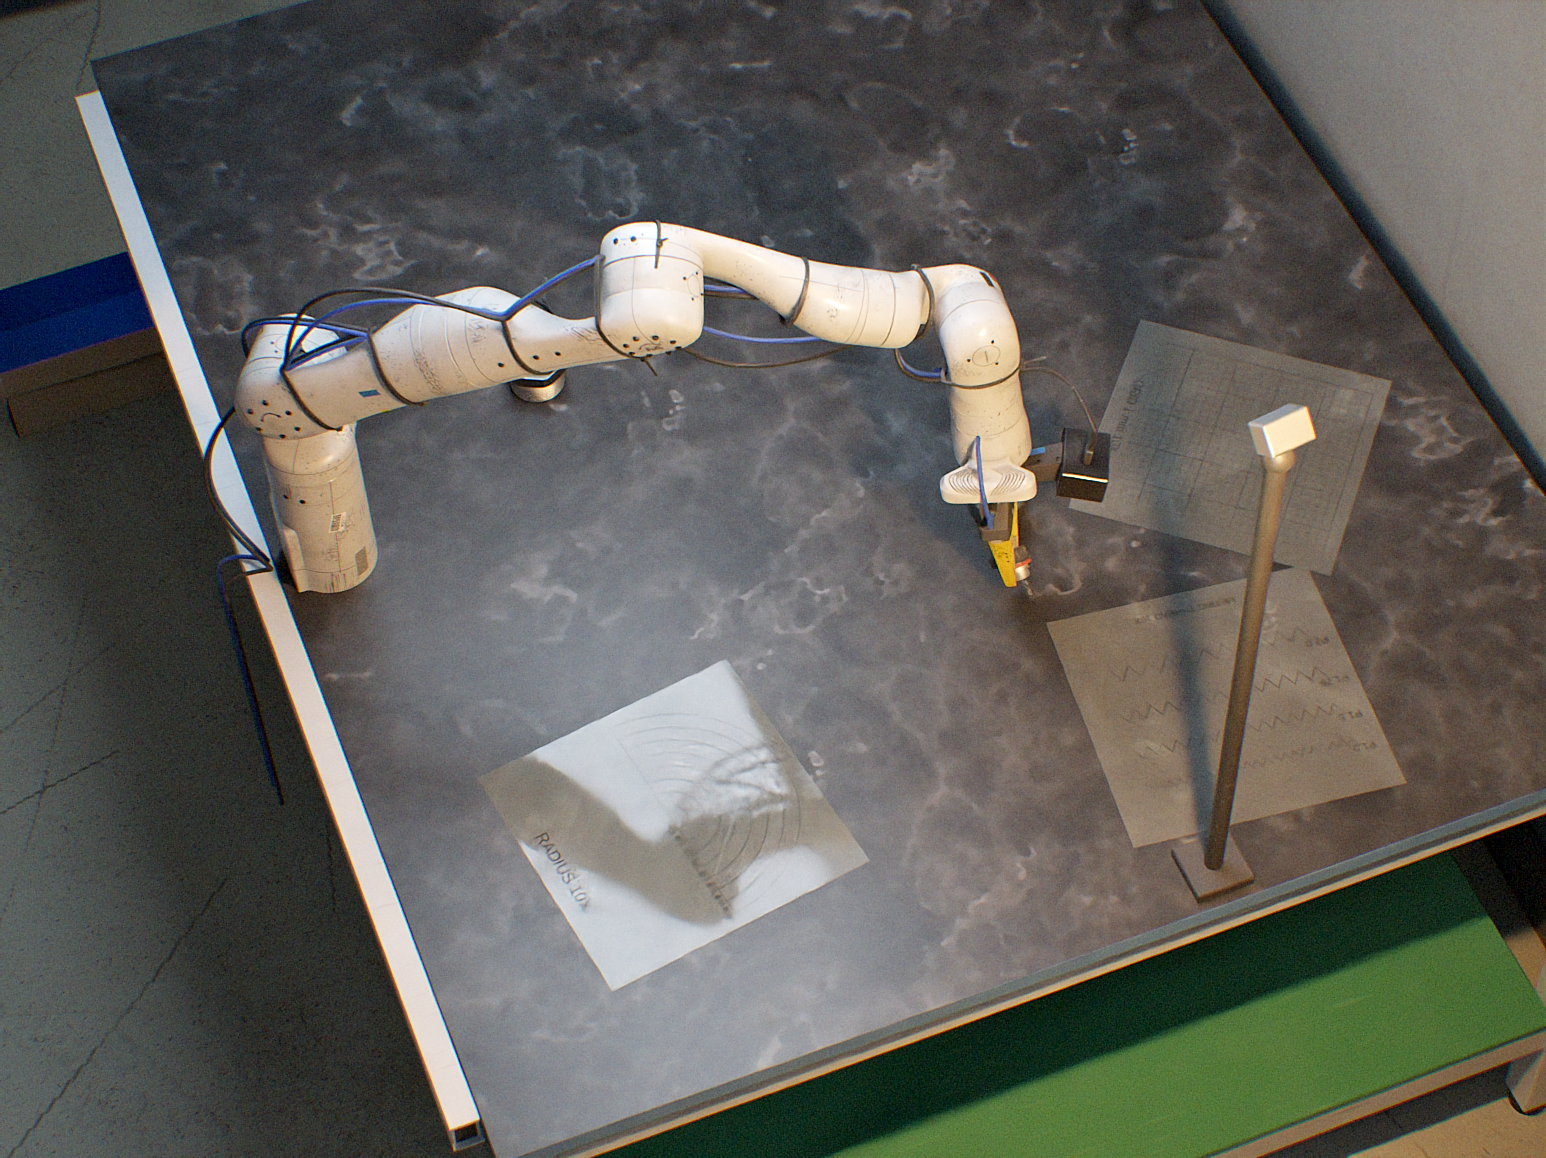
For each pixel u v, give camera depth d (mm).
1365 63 3663
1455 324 3631
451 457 3339
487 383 2896
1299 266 3487
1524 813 3108
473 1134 2893
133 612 4216
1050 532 3265
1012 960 2955
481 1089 2881
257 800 4029
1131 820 3048
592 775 3089
